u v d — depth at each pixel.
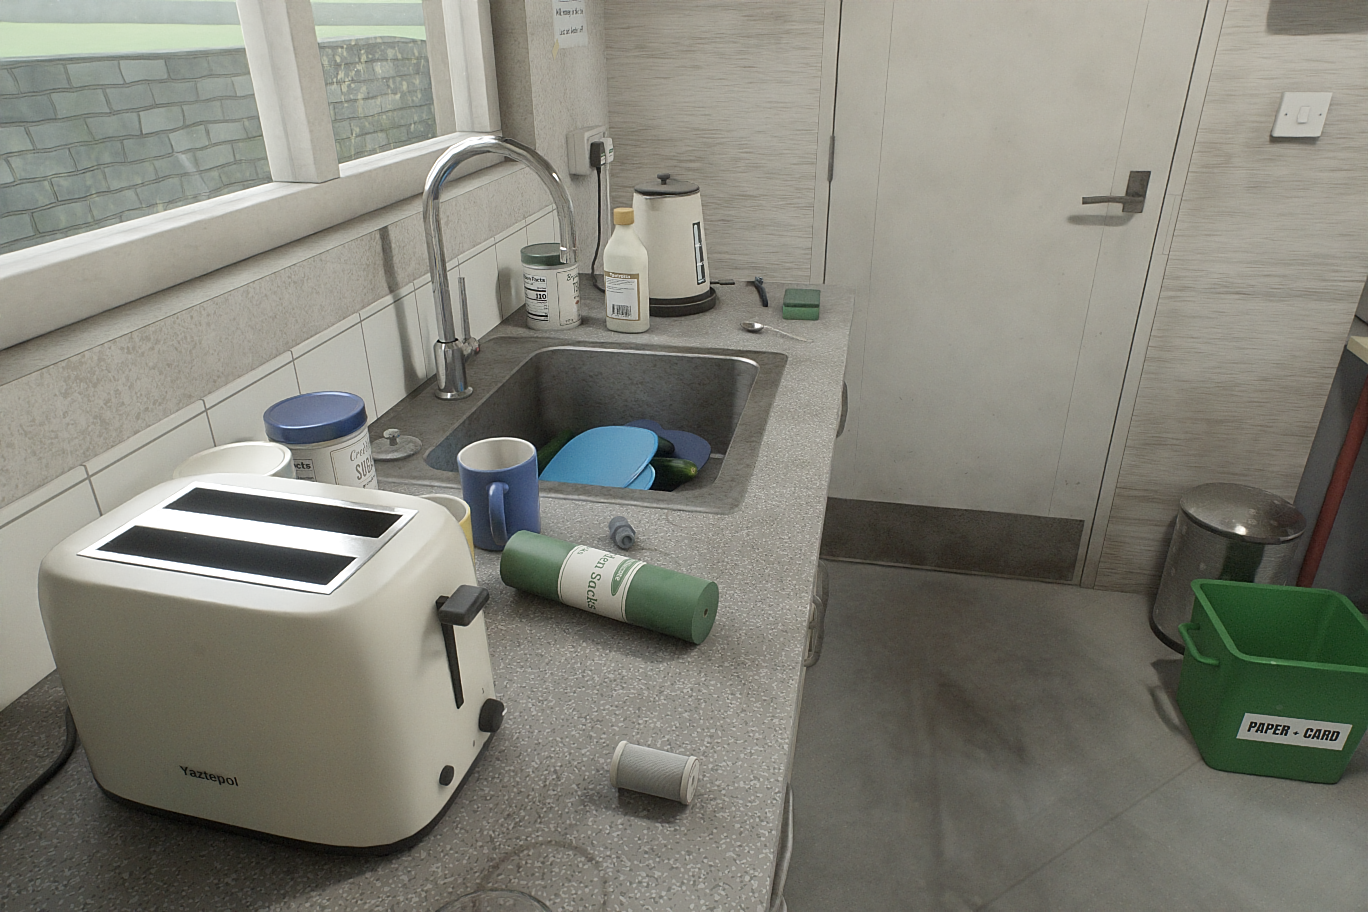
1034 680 2.124
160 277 0.944
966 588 2.463
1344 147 1.907
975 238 2.134
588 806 0.637
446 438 1.199
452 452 1.216
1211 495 2.127
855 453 2.430
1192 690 1.958
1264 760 1.836
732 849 0.603
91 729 0.608
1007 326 2.205
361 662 0.535
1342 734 1.774
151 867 0.596
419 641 0.569
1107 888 1.624
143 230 0.941
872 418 2.378
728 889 0.576
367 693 0.543
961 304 2.205
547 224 1.826
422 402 1.297
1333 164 1.924
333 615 0.525
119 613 0.552
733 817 0.627
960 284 2.186
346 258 1.155
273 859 0.600
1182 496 2.174
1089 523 2.378
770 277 2.272
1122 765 1.886
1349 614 1.862
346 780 0.564
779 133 2.123
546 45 1.760
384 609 0.542
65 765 0.678
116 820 0.631
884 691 2.093
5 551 0.721
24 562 0.738
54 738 0.704
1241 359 2.126
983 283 2.174
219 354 0.944
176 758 0.591
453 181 1.565
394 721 0.559
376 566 0.567
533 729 0.705
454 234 1.442
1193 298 2.090
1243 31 1.857
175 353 0.885
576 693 0.742
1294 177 1.948
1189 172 1.984
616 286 1.545
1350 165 1.918
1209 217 2.013
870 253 2.198
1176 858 1.681
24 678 0.747
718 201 2.218
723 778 0.659
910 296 2.222
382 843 0.589
